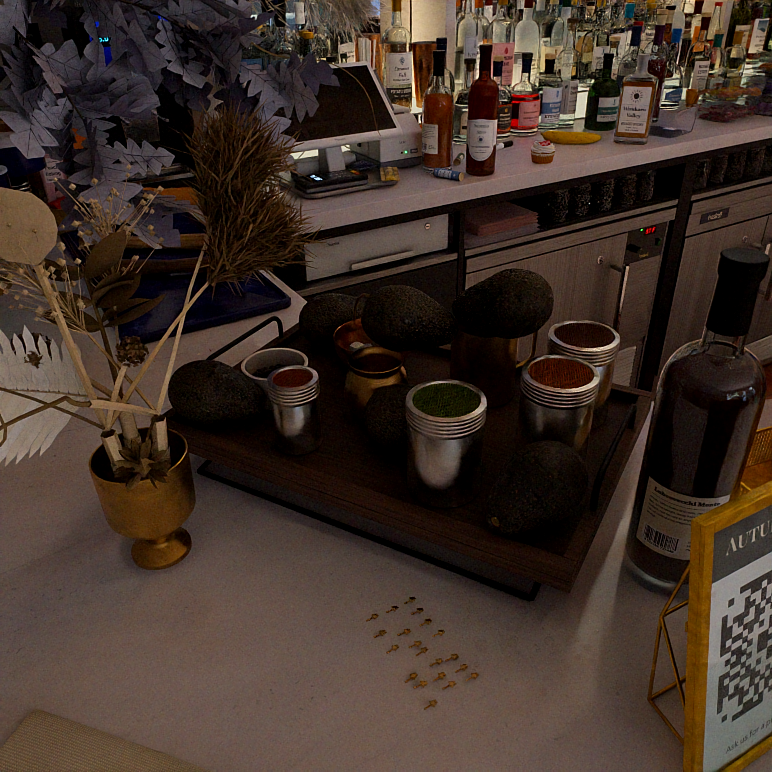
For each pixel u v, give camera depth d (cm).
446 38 195.9
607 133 220.3
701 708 43.7
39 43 174.8
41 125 95.9
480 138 175.2
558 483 57.5
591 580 63.3
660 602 61.0
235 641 58.4
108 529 70.4
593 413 72.1
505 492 58.1
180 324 59.7
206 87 105.3
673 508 56.4
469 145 177.7
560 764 49.0
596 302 223.8
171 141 175.4
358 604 61.5
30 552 67.8
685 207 225.8
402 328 70.6
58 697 54.3
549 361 66.7
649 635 58.1
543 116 222.1
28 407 57.2
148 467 50.5
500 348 73.4
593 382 63.0
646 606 60.7
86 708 53.5
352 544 67.9
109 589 63.6
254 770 49.1
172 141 175.5
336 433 73.7
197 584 63.9
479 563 65.4
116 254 58.0
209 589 63.4
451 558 66.0
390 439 66.9
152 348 103.3
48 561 66.8
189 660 56.9
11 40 94.5
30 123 94.4
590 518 60.1
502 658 56.5
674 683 53.9
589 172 193.5
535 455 58.8
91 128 96.8
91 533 69.9
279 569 65.3
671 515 56.8
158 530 61.9
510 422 74.8
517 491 57.6
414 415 59.6
